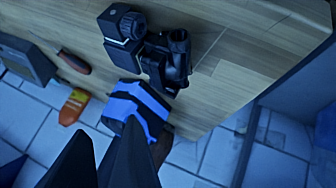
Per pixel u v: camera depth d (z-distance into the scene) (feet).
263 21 0.455
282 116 2.325
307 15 0.401
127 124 0.292
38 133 2.166
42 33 1.136
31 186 1.927
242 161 1.961
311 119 2.091
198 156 2.118
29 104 2.305
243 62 0.625
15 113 2.252
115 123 1.040
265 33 0.484
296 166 2.082
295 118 2.233
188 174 2.041
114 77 1.303
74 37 0.998
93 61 1.199
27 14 0.977
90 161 0.346
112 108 1.124
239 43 0.558
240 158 2.038
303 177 2.030
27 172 1.984
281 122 2.294
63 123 1.945
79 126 2.217
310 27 0.406
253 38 0.518
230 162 2.098
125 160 0.232
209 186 1.995
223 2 0.459
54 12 0.842
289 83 1.739
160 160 1.702
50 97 2.351
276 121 2.298
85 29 0.871
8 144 2.096
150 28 0.672
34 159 2.066
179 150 2.139
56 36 1.087
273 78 0.628
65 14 0.820
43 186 0.255
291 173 2.050
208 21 0.535
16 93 2.360
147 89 1.141
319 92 1.645
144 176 0.270
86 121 2.243
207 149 2.150
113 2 0.626
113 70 1.192
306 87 1.674
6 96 2.339
